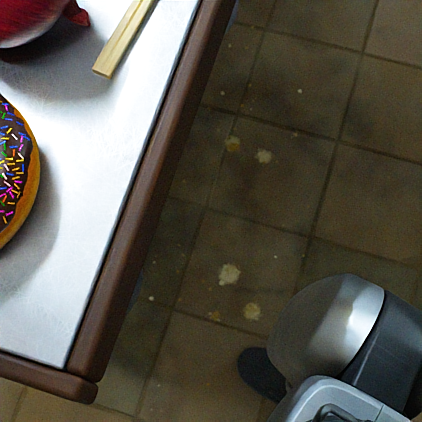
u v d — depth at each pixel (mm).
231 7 447
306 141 1374
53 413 1235
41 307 358
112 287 361
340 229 1315
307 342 572
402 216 1317
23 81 399
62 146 385
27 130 364
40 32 373
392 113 1383
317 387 490
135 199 375
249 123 1392
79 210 373
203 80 425
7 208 343
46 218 373
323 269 1293
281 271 1295
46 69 401
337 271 1290
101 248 366
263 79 1420
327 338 562
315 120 1386
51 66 401
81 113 391
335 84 1409
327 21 1455
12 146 352
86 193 376
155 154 382
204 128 1392
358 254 1299
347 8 1462
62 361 349
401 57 1421
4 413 1239
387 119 1380
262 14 1468
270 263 1301
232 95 1412
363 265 1292
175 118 389
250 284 1290
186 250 1316
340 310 566
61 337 353
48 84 398
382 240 1304
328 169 1356
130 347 1264
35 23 362
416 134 1367
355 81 1411
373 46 1432
